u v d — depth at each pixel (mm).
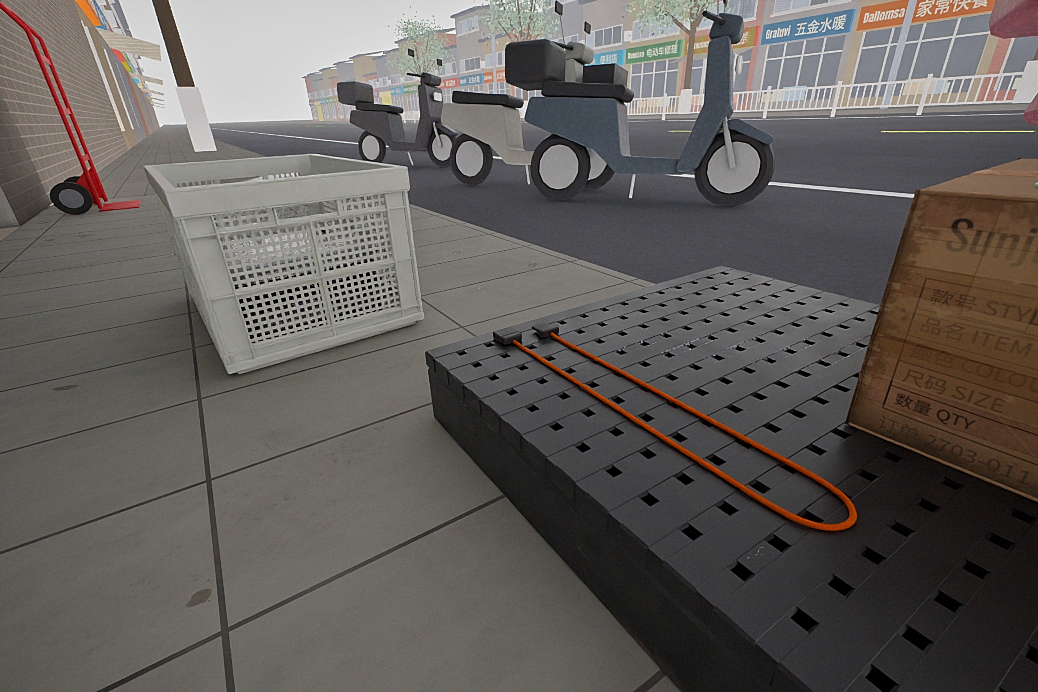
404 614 557
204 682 500
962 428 518
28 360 1210
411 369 1090
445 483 749
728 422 626
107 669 517
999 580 414
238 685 496
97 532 690
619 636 524
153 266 1966
